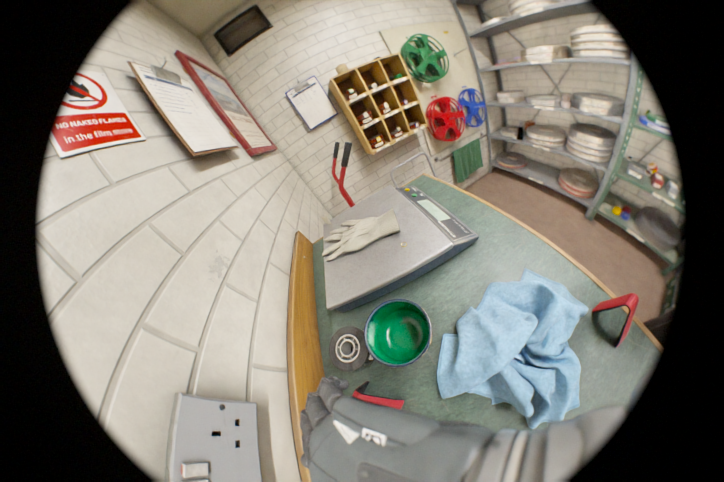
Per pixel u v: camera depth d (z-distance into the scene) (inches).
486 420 2.90
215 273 6.90
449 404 4.45
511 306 6.09
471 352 5.35
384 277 9.91
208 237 7.52
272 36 17.00
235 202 11.76
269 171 22.72
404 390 6.07
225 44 14.43
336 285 11.43
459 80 32.43
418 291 10.34
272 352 7.21
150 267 3.26
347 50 24.09
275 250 14.32
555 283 4.93
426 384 5.83
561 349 2.76
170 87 4.62
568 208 26.45
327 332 11.29
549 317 3.50
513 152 48.69
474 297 7.91
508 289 6.56
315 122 32.87
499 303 6.59
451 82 32.73
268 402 4.51
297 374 6.92
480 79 31.94
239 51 16.50
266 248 13.13
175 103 5.39
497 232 9.68
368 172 45.98
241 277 8.72
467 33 20.92
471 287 8.44
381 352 7.18
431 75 30.89
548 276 5.53
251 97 24.85
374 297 11.05
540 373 2.55
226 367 4.23
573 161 23.65
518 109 34.44
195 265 5.81
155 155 4.49
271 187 20.70
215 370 3.68
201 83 9.48
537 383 2.32
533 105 22.15
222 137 11.41
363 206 17.61
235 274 8.36
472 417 3.37
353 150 40.93
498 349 4.39
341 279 11.62
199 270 5.93
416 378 6.33
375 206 16.37
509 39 16.41
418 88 33.05
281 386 5.89
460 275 9.42
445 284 9.61
